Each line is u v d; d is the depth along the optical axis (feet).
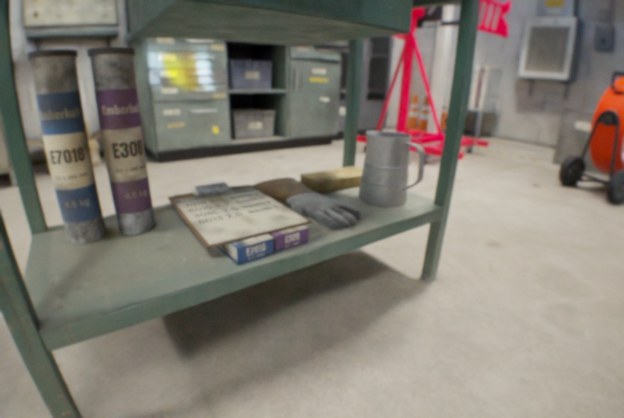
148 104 7.078
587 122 7.927
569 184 6.647
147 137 7.868
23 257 3.455
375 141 2.801
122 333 2.464
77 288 1.668
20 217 4.531
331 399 1.999
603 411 1.786
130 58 1.962
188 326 2.582
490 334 2.541
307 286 3.140
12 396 1.806
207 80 7.530
